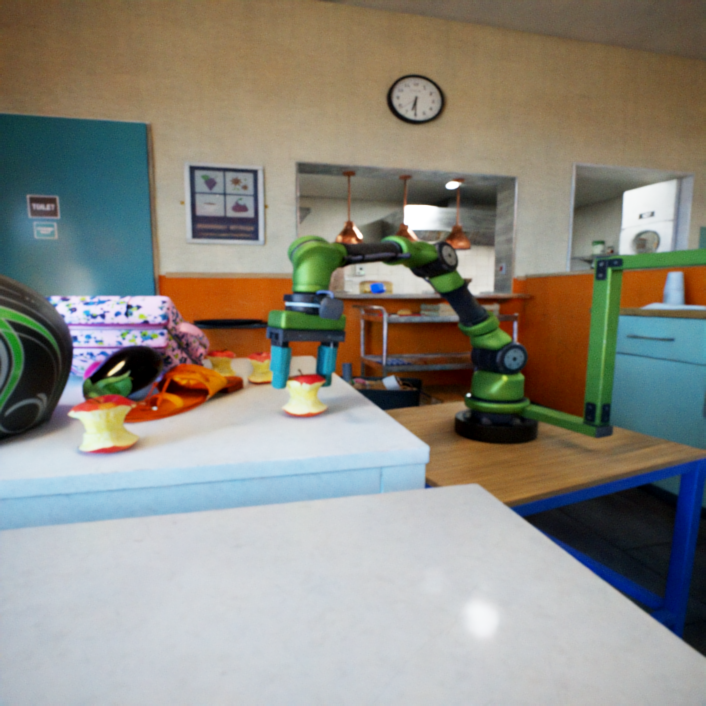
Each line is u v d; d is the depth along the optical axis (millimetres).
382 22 2605
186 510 447
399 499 364
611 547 1361
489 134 2855
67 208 2325
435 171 2796
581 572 265
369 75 2632
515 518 332
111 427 467
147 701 177
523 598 242
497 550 289
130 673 191
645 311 1644
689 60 3115
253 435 534
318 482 475
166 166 2454
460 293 865
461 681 188
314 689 184
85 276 2391
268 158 2570
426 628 220
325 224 6639
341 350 2834
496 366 933
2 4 2170
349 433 543
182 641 210
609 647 206
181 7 2356
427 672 193
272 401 710
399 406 1795
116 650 204
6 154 2226
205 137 2478
